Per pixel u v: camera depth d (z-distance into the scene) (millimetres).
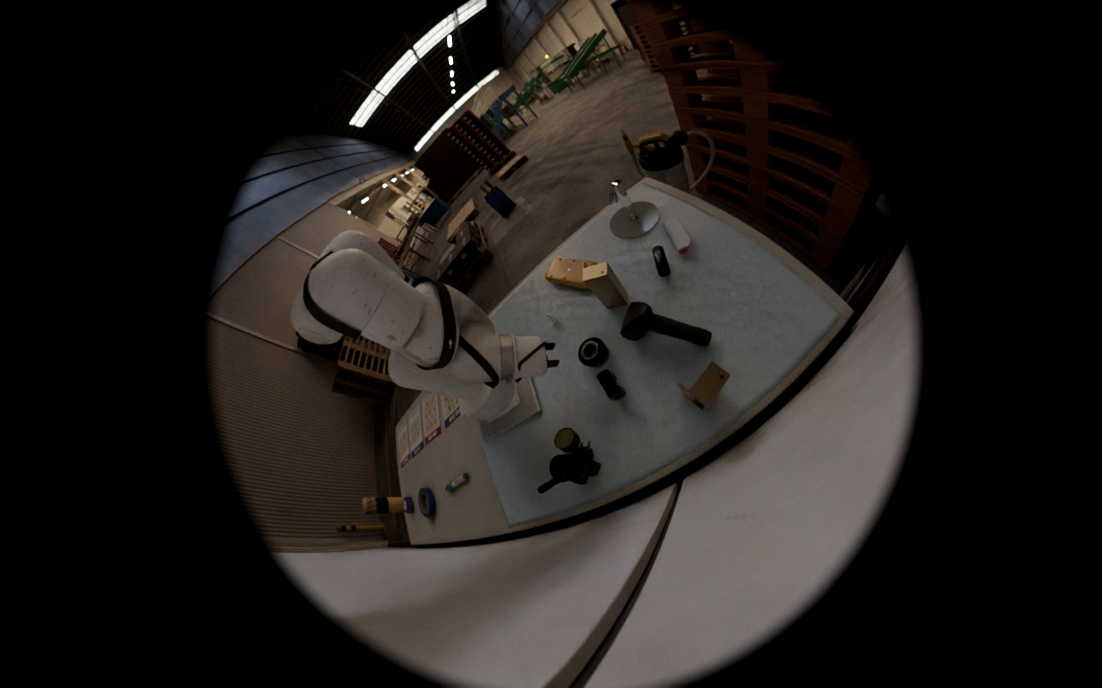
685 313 363
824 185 466
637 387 374
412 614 72
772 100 345
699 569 61
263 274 2664
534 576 138
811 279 232
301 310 131
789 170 590
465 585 139
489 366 320
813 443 86
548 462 419
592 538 211
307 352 3413
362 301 151
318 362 3627
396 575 185
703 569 60
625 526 204
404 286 198
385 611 70
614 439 365
